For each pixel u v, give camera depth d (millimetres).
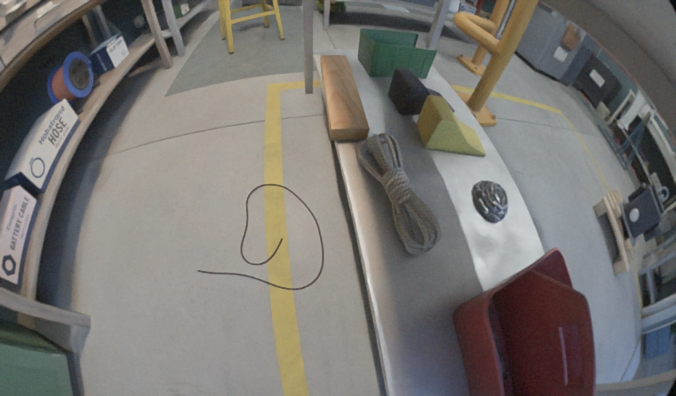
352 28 1406
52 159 373
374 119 563
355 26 1438
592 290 481
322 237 609
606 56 1230
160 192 650
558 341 169
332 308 516
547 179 777
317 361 447
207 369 407
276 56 1110
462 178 484
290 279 547
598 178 856
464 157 519
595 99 1683
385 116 572
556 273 275
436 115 452
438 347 303
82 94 522
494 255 389
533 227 424
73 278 441
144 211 611
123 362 355
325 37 1277
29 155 256
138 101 932
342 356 455
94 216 578
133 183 663
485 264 379
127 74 1134
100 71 695
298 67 1043
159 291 492
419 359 295
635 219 401
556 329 180
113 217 587
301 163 729
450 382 267
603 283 485
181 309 478
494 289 245
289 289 529
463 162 510
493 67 695
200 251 565
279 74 1004
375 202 441
